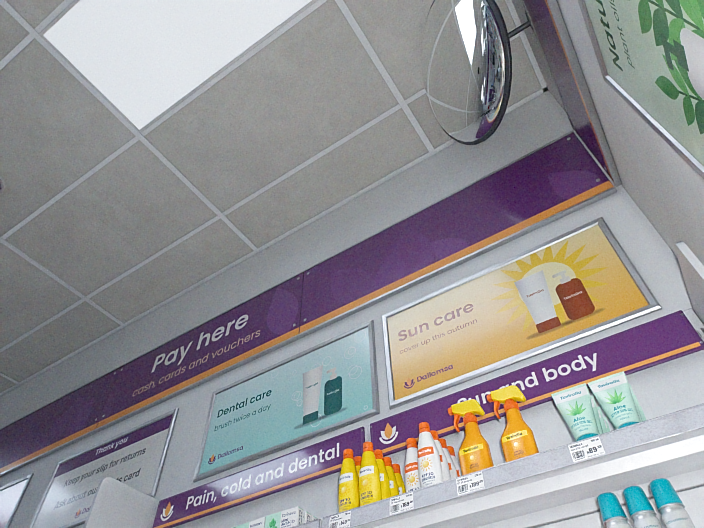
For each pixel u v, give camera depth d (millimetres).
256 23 2244
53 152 2653
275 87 2442
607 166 1788
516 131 2395
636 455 1026
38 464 2974
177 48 2310
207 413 2359
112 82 2408
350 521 1160
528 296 1740
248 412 2188
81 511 2420
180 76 2394
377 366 1938
